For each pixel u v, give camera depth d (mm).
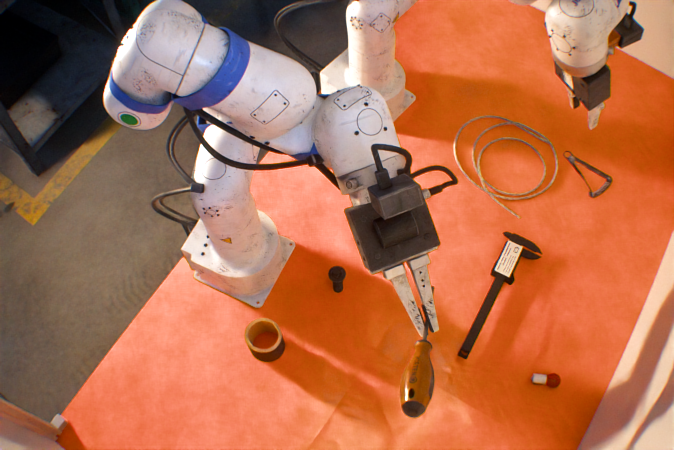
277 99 641
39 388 1784
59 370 1810
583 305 1036
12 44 2272
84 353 1835
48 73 2189
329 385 991
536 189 1139
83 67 2192
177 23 610
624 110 1219
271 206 1137
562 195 1132
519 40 1305
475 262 1078
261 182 1160
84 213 2053
